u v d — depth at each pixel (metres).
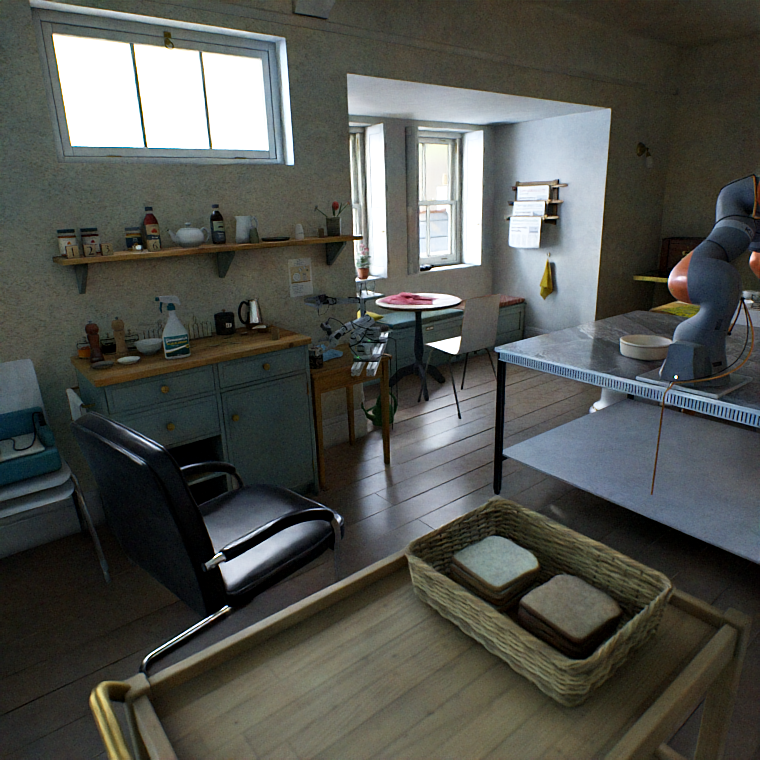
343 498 2.937
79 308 2.516
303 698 0.737
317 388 2.867
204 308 2.875
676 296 2.072
